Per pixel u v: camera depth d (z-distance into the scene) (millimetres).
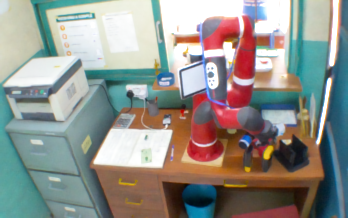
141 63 2002
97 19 1885
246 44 1323
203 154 1667
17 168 1906
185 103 2144
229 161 1654
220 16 1263
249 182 1598
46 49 2092
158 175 1721
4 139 1788
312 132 1677
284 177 1502
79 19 1909
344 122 1519
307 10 1589
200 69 1429
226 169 1607
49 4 1883
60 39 2026
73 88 1788
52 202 2093
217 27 1251
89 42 1993
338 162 1576
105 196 2134
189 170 1639
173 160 1721
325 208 1732
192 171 1630
